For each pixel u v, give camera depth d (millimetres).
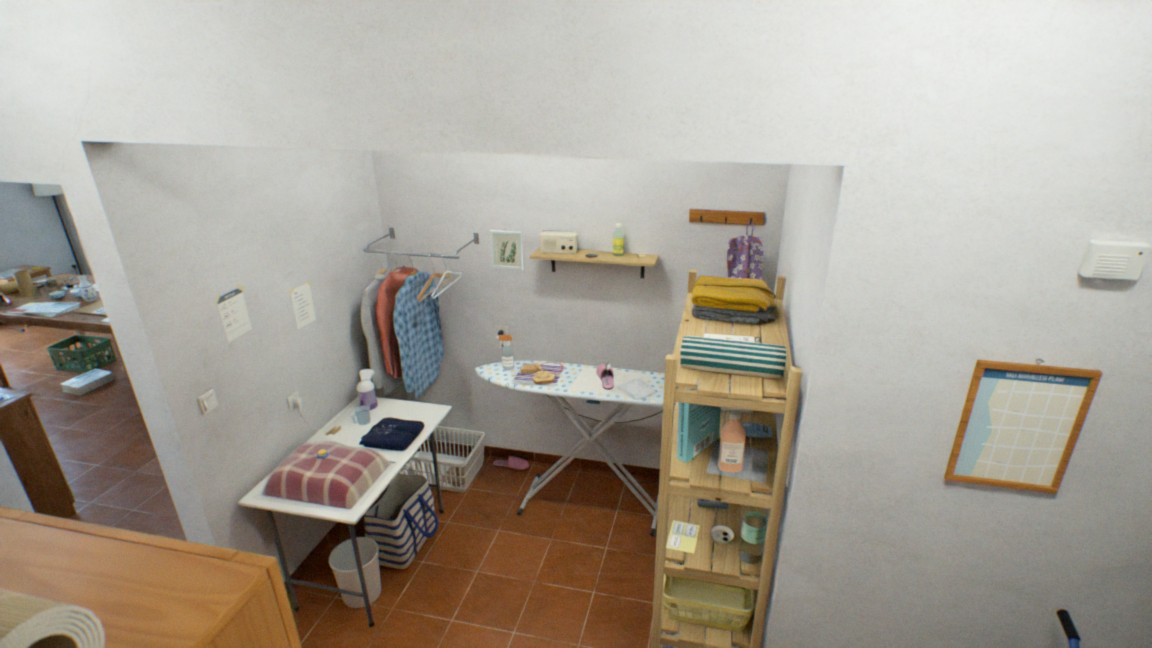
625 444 4114
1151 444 1677
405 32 1674
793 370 1900
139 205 2271
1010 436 1750
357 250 3627
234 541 2880
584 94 1636
